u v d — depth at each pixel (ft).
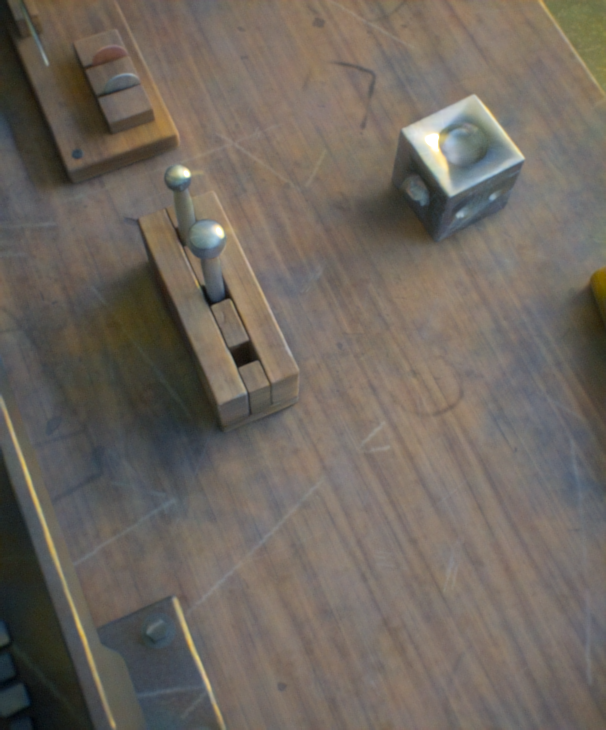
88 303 1.797
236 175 1.923
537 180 1.947
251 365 1.587
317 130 1.974
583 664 1.575
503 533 1.656
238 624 1.578
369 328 1.801
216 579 1.605
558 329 1.816
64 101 1.913
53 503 1.645
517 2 2.132
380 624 1.587
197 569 1.611
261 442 1.704
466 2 2.126
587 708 1.548
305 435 1.712
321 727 1.521
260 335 1.607
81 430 1.699
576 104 2.027
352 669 1.557
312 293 1.825
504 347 1.797
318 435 1.713
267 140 1.959
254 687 1.540
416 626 1.589
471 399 1.752
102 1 2.018
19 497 1.186
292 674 1.551
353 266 1.852
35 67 1.944
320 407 1.734
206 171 1.923
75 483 1.660
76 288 1.809
